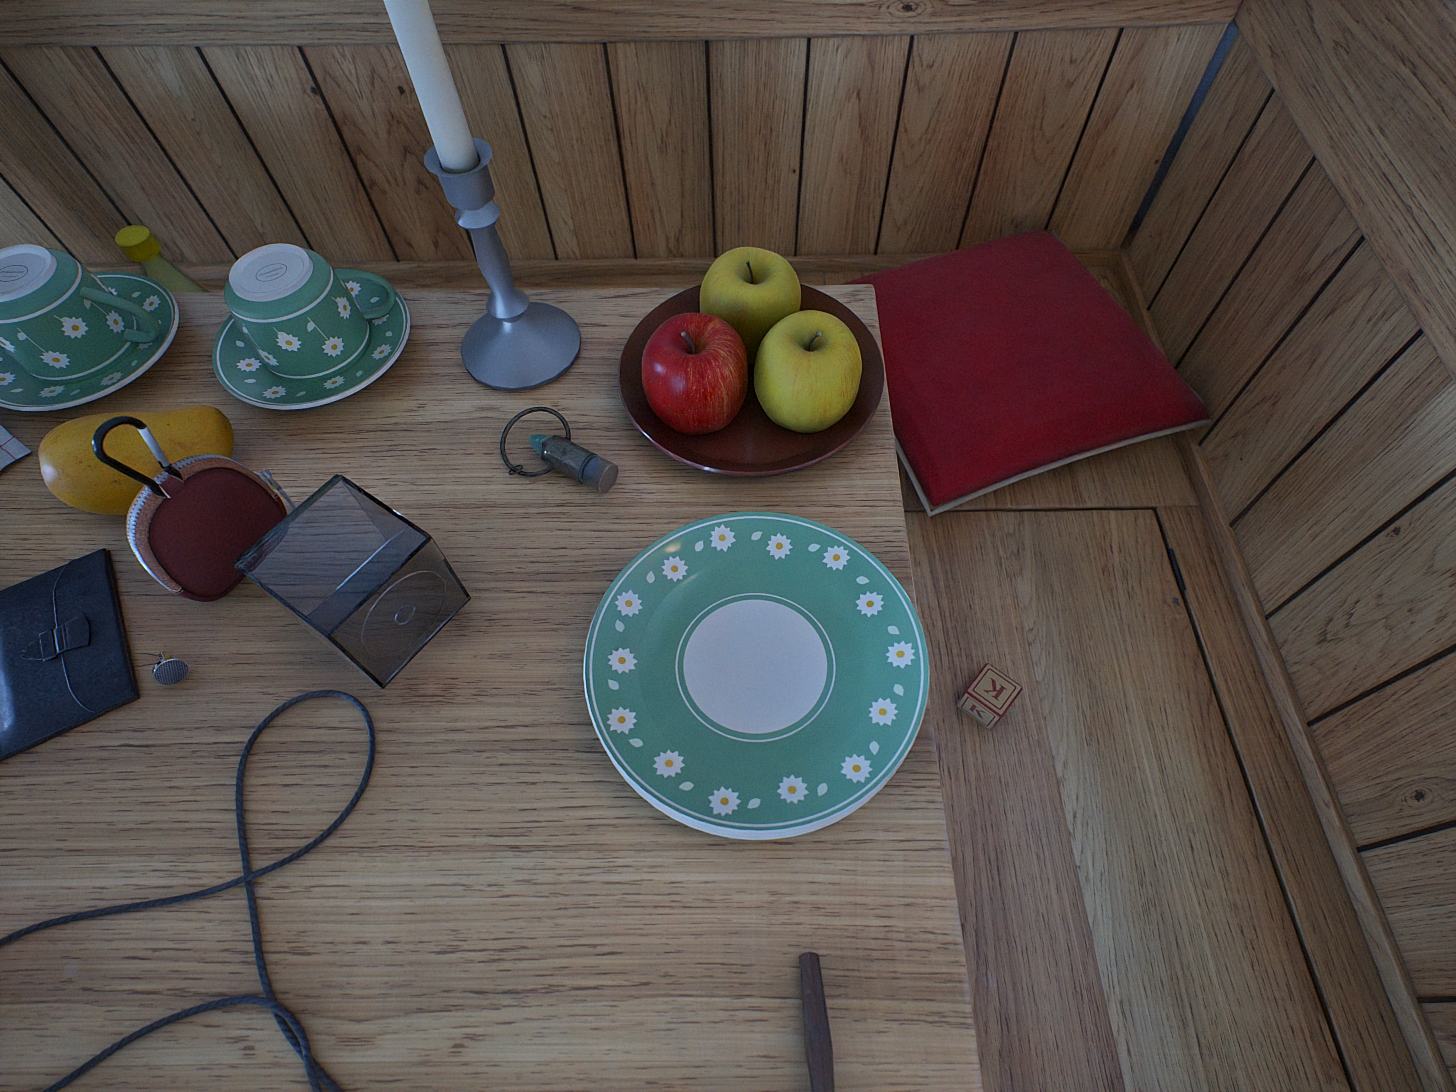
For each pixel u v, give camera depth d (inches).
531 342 23.75
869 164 38.61
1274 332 30.99
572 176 39.19
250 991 15.87
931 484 33.29
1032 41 33.90
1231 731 30.13
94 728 18.73
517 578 20.54
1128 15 32.79
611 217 41.14
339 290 22.74
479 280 43.85
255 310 21.59
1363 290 26.67
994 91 35.66
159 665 18.75
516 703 18.79
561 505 21.68
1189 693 30.85
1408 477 24.93
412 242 42.53
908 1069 14.95
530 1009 15.58
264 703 18.94
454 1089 14.96
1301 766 29.28
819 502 21.54
